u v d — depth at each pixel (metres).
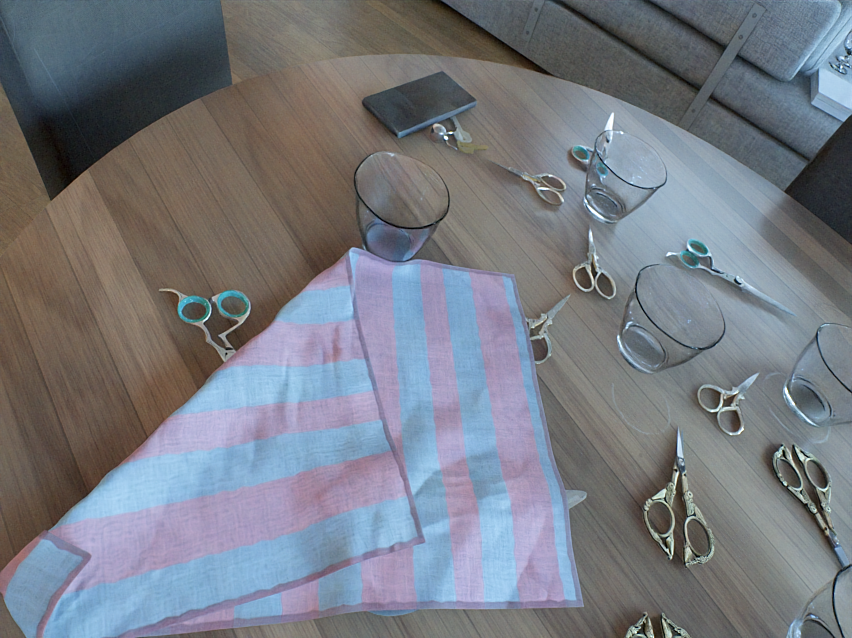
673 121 2.245
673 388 0.580
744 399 0.598
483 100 0.789
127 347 0.448
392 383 0.492
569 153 0.772
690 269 0.698
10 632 0.331
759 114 2.068
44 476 0.382
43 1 0.605
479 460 0.473
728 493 0.525
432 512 0.424
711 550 0.481
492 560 0.423
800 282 0.747
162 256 0.505
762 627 0.459
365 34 2.287
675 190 0.791
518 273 0.614
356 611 0.374
